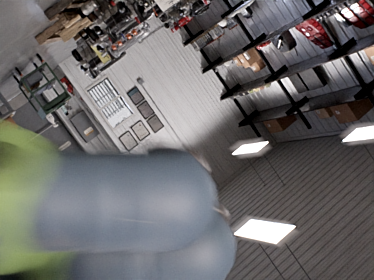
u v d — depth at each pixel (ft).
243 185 43.002
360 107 33.641
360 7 29.269
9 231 0.239
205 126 46.172
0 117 29.442
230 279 29.285
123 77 44.500
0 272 0.250
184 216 0.242
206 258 0.283
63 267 0.284
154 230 0.242
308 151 40.506
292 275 25.551
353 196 28.806
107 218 0.238
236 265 30.372
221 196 44.244
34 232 0.238
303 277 24.749
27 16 21.751
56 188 0.237
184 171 0.247
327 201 30.311
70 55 42.896
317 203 31.065
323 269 24.169
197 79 46.248
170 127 45.322
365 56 32.324
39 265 0.279
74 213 0.238
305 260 25.921
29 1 19.840
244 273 28.950
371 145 33.733
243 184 43.359
